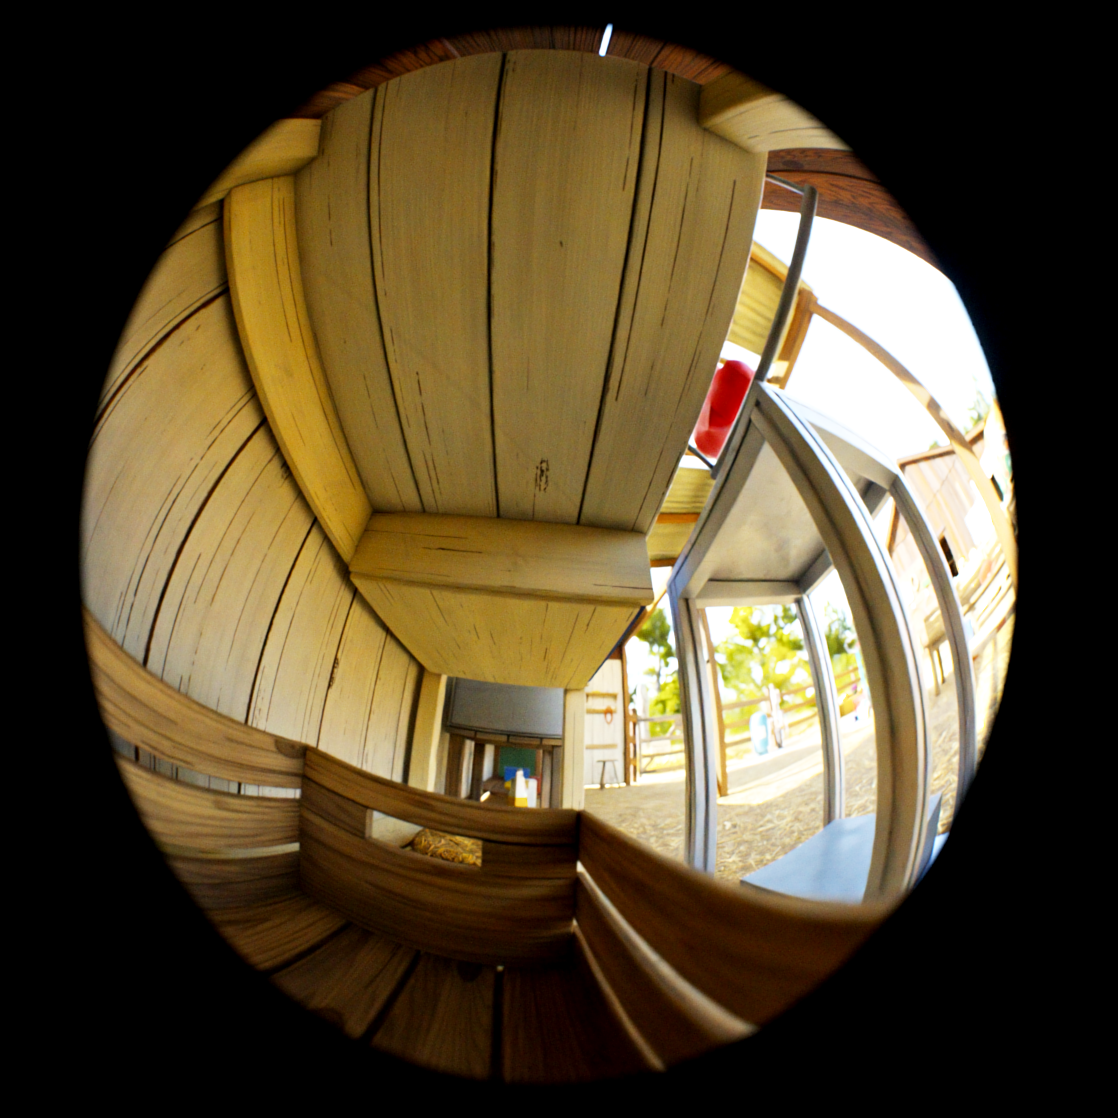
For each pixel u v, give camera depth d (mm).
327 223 125
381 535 478
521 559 474
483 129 85
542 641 579
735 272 183
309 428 289
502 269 222
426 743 764
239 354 145
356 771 182
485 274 226
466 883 146
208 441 137
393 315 249
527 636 562
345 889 108
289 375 221
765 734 3840
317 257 156
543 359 306
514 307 257
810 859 132
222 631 178
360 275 198
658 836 1102
